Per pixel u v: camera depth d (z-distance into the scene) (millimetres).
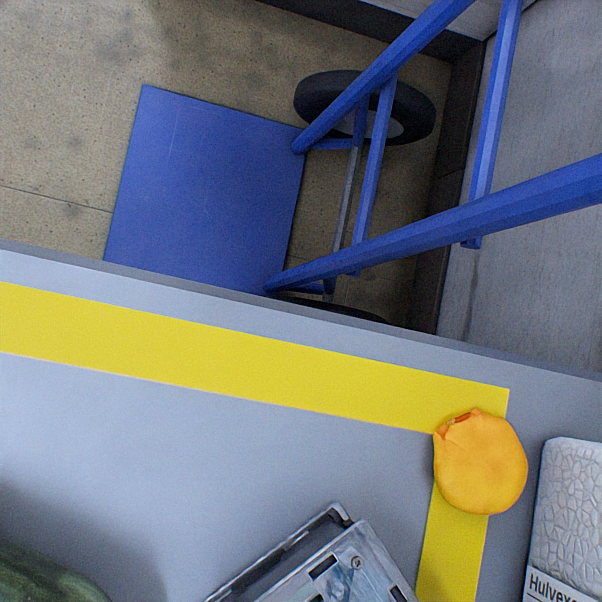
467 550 287
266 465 270
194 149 1133
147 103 1119
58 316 254
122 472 257
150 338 261
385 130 855
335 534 254
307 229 1177
